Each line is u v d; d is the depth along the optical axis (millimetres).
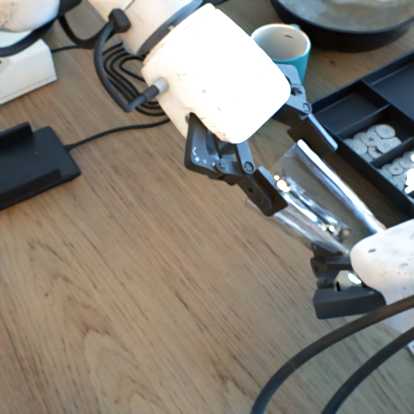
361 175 764
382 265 368
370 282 382
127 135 842
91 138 825
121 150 825
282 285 706
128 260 721
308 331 672
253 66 531
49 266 712
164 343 659
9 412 608
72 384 628
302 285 707
